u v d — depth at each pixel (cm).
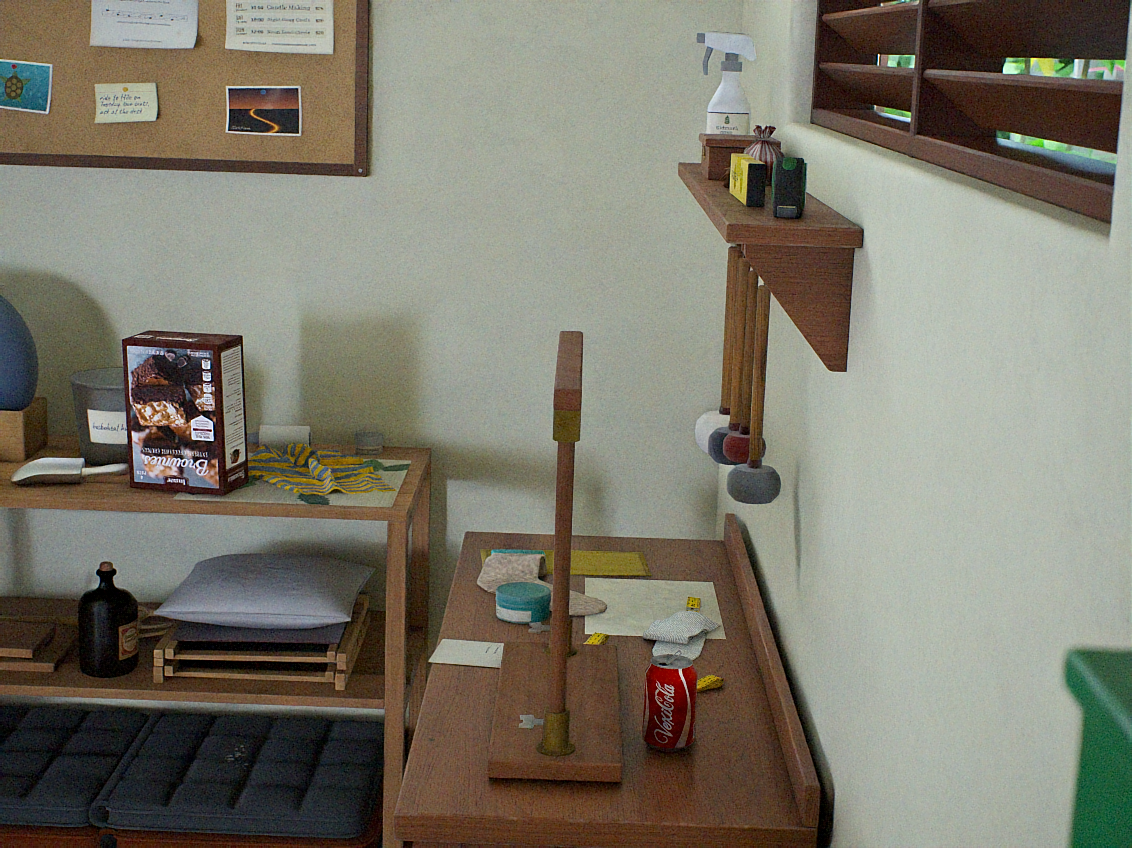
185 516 391.8
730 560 312.9
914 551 165.0
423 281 381.2
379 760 374.1
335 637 351.2
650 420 386.4
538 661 251.6
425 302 382.0
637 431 386.9
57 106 373.7
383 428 387.5
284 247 380.1
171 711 400.6
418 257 380.2
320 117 373.5
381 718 400.3
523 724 218.6
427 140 375.4
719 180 268.1
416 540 386.5
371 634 377.4
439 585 394.2
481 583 295.0
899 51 242.0
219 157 375.4
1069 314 115.6
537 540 324.3
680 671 226.4
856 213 206.9
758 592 280.1
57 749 372.6
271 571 359.2
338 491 345.3
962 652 143.4
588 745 222.2
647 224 378.3
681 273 380.2
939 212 158.9
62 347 384.9
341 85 372.2
